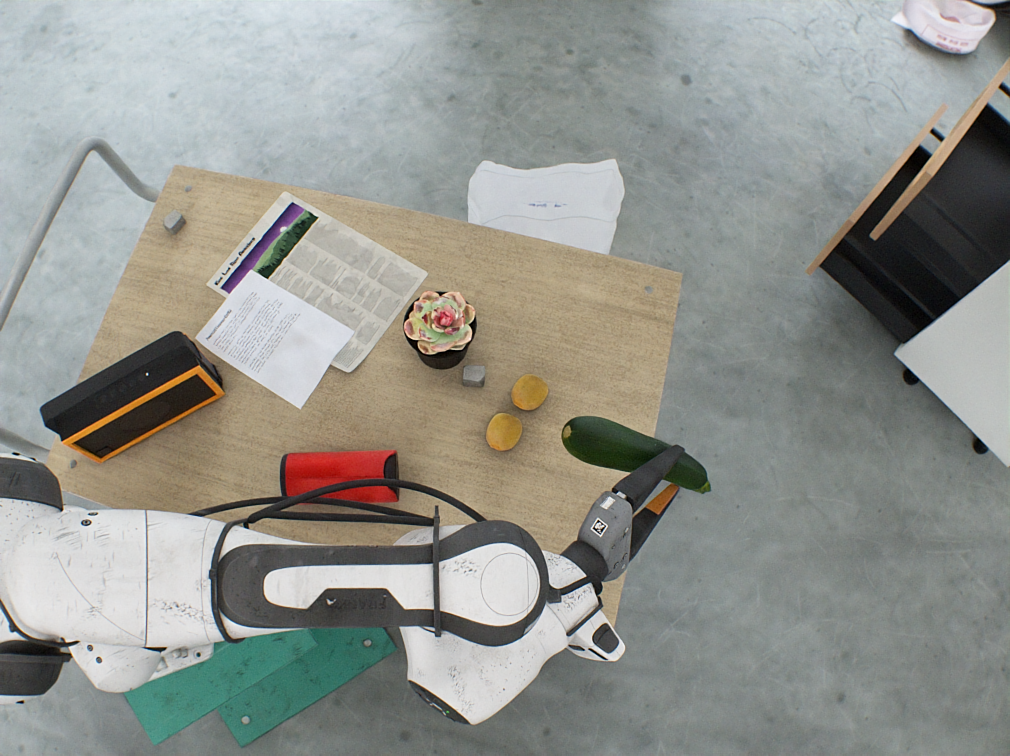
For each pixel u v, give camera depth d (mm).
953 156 1702
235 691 1141
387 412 1130
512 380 1151
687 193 2149
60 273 2028
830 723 1656
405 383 1146
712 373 1962
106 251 2054
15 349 1946
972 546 1807
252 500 735
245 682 1147
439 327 1066
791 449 1895
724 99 2277
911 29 2425
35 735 1595
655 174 2168
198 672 1149
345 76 2273
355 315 1181
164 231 1229
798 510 1841
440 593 553
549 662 1711
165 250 1217
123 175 1243
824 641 1727
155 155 2168
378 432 1120
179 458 1098
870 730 1647
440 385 1146
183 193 1255
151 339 1162
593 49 2331
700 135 2223
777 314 2025
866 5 2480
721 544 1811
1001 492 1859
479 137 2198
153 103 2239
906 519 1833
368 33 2339
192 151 2173
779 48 2370
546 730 1656
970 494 1857
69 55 2322
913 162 2034
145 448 1102
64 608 488
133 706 1123
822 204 2154
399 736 1644
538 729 1657
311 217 1240
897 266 1909
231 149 2175
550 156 2179
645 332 1182
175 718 1121
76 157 1118
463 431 1123
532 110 2237
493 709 638
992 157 1709
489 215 1600
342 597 532
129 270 1203
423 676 633
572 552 734
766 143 2223
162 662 1100
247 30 2345
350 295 1193
